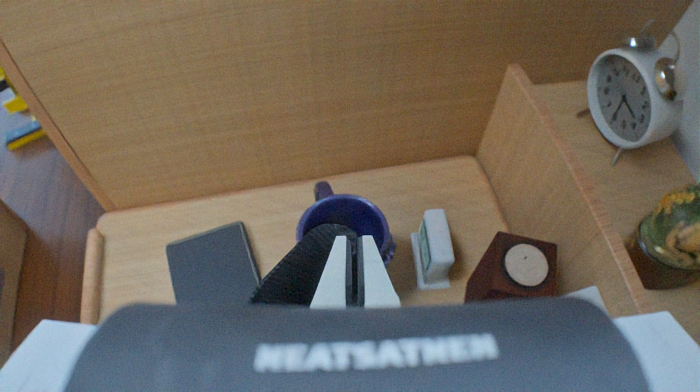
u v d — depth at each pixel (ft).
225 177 1.697
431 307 0.192
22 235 4.600
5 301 4.004
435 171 1.791
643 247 1.007
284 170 1.732
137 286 1.512
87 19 1.021
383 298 0.410
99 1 0.990
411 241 1.614
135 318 0.175
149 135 1.426
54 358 0.231
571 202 1.225
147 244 1.609
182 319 0.176
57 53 1.077
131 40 1.112
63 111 1.250
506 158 1.609
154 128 1.405
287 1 1.124
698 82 1.334
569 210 1.241
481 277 1.274
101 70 1.166
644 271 1.052
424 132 1.700
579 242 1.208
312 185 1.757
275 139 1.573
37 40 1.023
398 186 1.751
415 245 1.590
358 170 1.826
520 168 1.513
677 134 1.459
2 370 0.214
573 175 1.197
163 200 1.739
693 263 0.955
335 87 1.421
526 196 1.500
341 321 0.176
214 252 1.530
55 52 1.072
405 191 1.738
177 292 1.443
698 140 1.359
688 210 0.884
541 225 1.422
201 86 1.305
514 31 1.343
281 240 1.620
